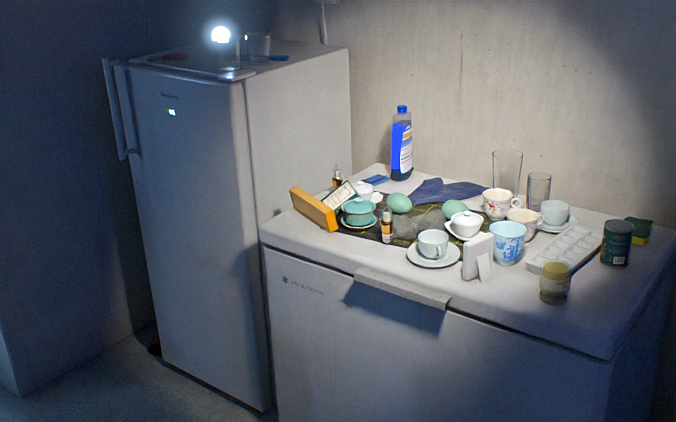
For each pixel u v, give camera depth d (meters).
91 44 2.530
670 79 1.842
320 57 2.251
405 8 2.254
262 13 2.638
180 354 2.635
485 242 1.616
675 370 2.119
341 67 2.353
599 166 2.042
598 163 2.041
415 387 1.798
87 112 2.578
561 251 1.696
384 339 1.807
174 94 2.118
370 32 2.369
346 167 2.508
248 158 2.083
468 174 2.327
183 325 2.549
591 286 1.591
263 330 2.325
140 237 2.911
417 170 2.450
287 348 2.073
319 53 2.284
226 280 2.288
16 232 2.455
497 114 2.185
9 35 2.282
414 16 2.244
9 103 2.332
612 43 1.900
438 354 1.709
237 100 1.990
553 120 2.080
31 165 2.445
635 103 1.918
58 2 2.393
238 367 2.424
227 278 2.281
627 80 1.910
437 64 2.254
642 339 1.673
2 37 2.265
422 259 1.724
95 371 2.751
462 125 2.276
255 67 2.124
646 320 1.659
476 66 2.172
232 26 2.758
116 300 2.881
